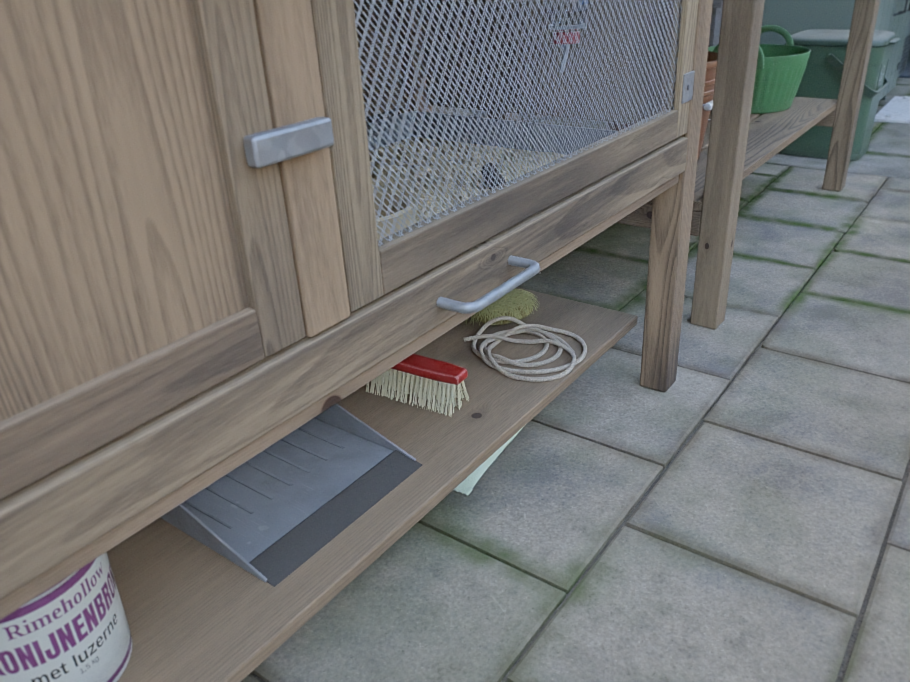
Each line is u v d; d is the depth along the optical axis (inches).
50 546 17.21
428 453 37.91
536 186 31.36
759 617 34.69
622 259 74.35
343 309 23.43
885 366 54.01
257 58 18.80
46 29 15.01
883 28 113.26
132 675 26.85
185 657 27.44
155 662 27.31
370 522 33.51
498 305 49.65
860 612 35.24
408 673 32.87
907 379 52.34
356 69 21.60
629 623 34.73
